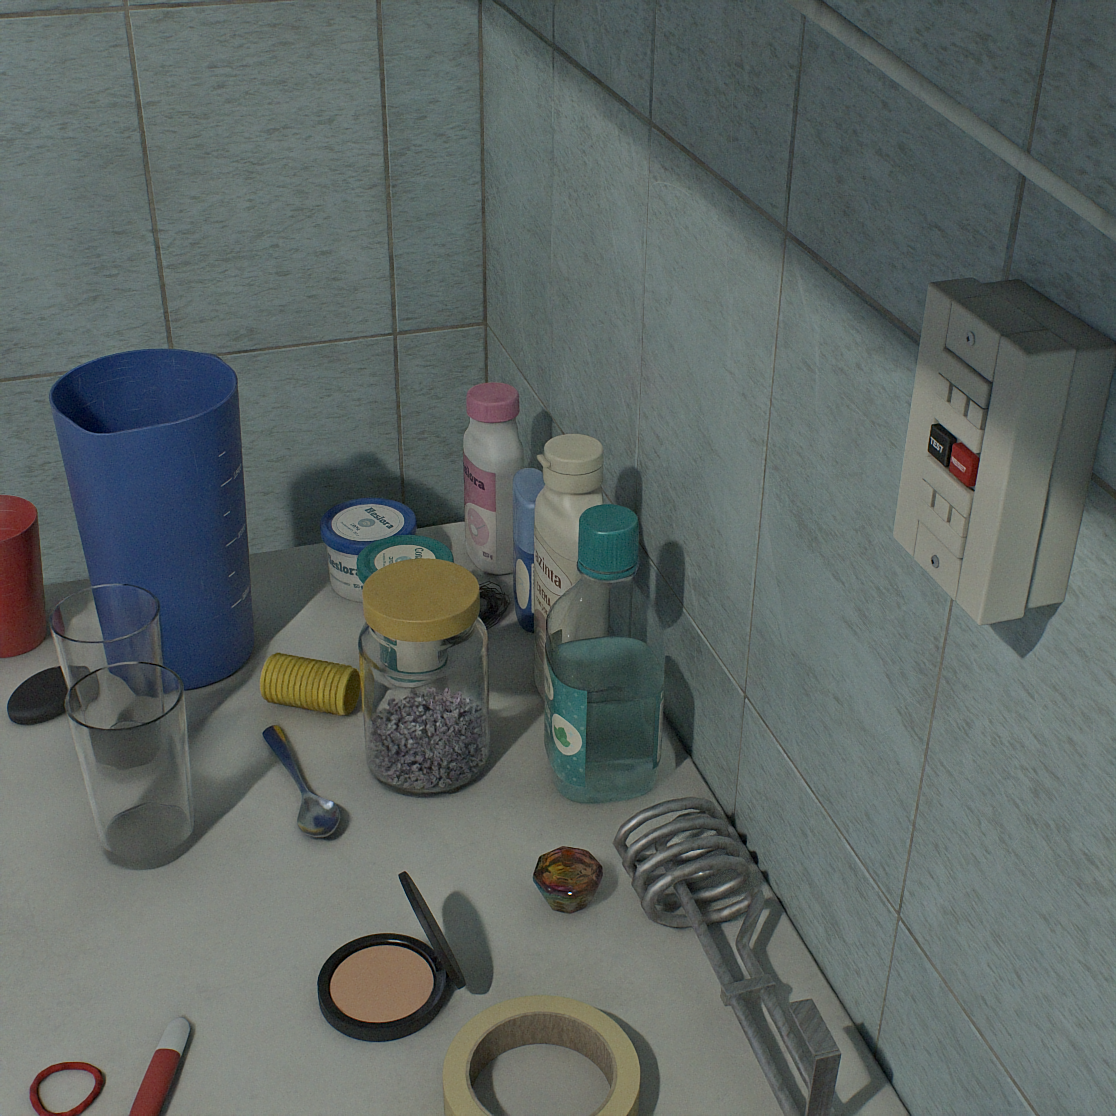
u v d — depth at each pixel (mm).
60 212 1290
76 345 1351
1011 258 625
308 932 939
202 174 1310
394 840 1009
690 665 1063
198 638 1119
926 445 631
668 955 926
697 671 1051
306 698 1104
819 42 749
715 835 954
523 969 916
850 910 871
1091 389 572
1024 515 591
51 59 1229
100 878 976
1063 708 637
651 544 1102
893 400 734
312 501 1500
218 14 1250
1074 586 616
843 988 897
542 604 1089
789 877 950
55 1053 860
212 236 1339
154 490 1042
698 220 928
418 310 1433
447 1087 814
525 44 1206
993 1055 741
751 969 887
